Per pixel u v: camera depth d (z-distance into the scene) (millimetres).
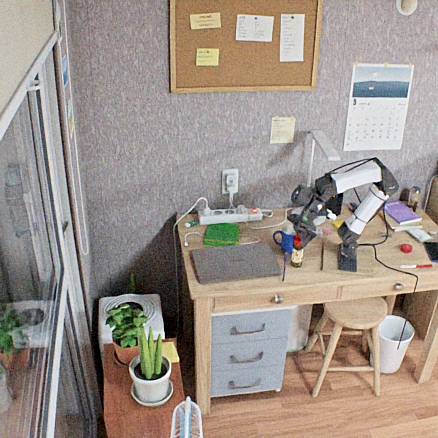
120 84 2159
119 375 1840
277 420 2350
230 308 2092
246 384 2414
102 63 2102
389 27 2213
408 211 2503
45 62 1528
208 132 2332
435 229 2425
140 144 2307
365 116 2412
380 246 2291
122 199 2426
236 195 2514
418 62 2317
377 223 2461
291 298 2118
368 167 1989
